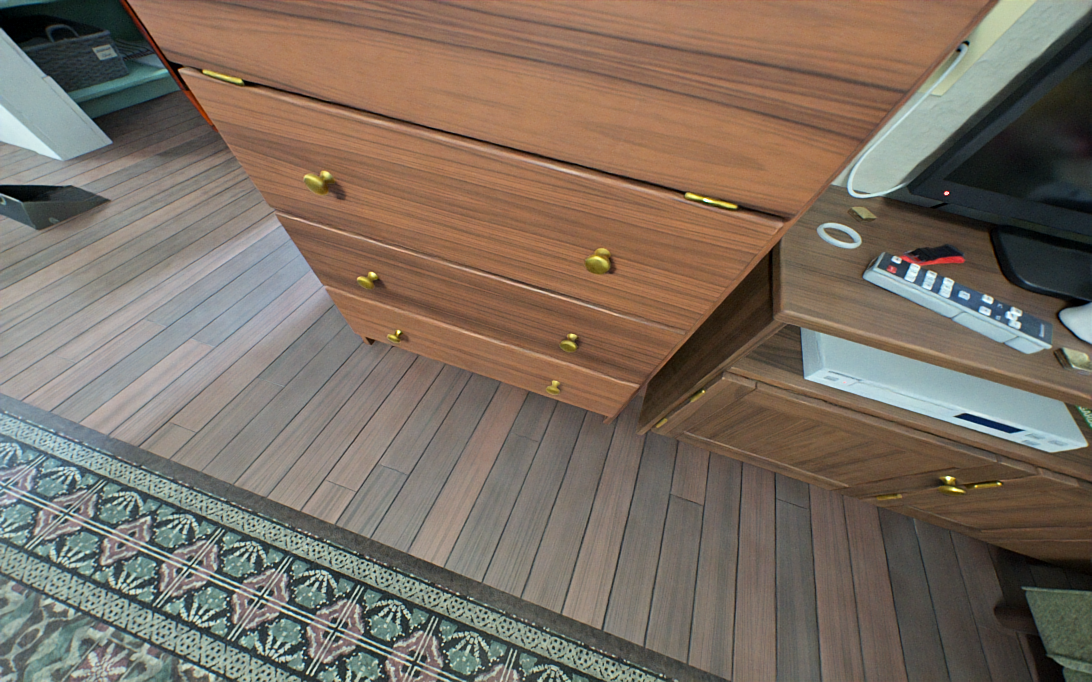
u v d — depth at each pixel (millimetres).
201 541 699
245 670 599
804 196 309
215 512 730
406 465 826
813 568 780
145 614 629
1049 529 640
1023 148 411
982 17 213
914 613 747
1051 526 637
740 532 809
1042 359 404
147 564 670
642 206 367
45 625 608
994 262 514
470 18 279
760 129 279
